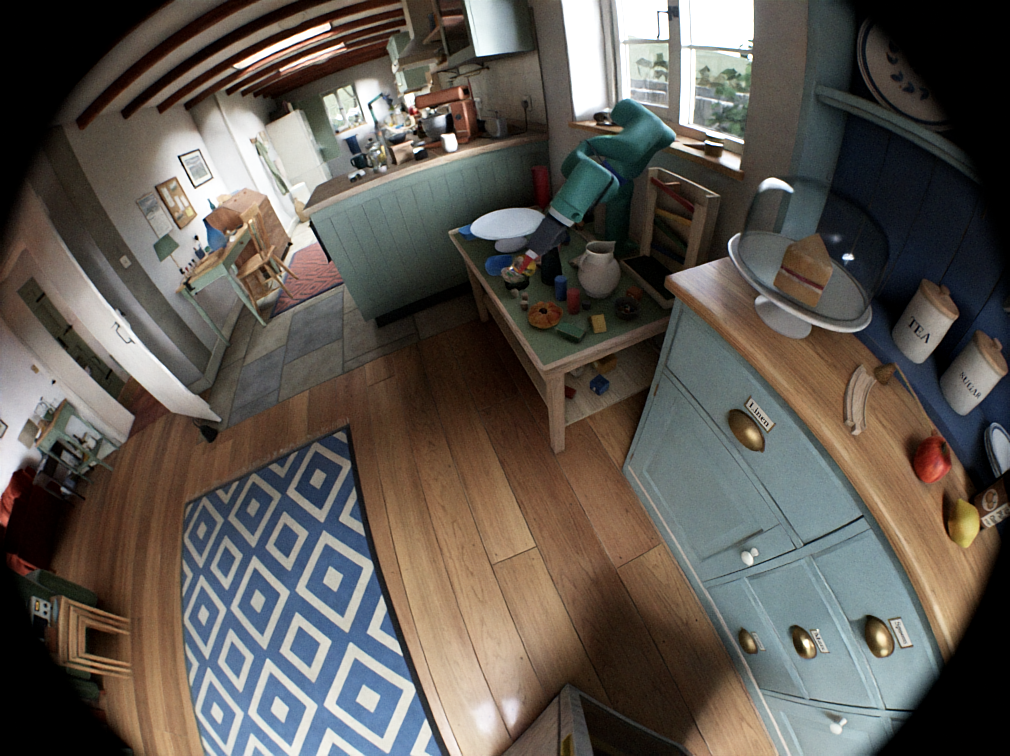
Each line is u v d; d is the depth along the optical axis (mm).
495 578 1060
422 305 2079
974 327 192
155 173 1523
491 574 1071
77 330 1904
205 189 2359
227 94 2276
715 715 598
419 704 786
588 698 713
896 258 338
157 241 1459
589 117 1213
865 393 321
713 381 566
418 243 1712
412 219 1599
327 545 1203
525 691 794
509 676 834
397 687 828
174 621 948
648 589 940
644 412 893
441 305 2098
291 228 4078
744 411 504
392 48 2525
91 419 1595
